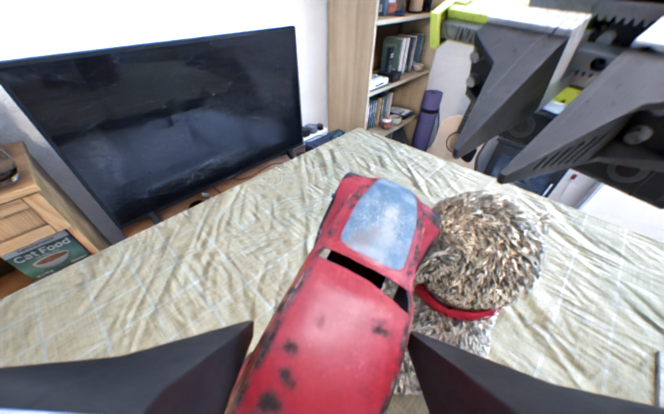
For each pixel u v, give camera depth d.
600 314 0.423
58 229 0.654
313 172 0.743
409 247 0.112
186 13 0.899
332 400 0.068
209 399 0.058
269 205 0.633
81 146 0.720
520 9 0.116
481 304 0.231
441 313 0.265
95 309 0.432
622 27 0.106
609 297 0.446
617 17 0.105
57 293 0.455
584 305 0.435
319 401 0.068
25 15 0.662
